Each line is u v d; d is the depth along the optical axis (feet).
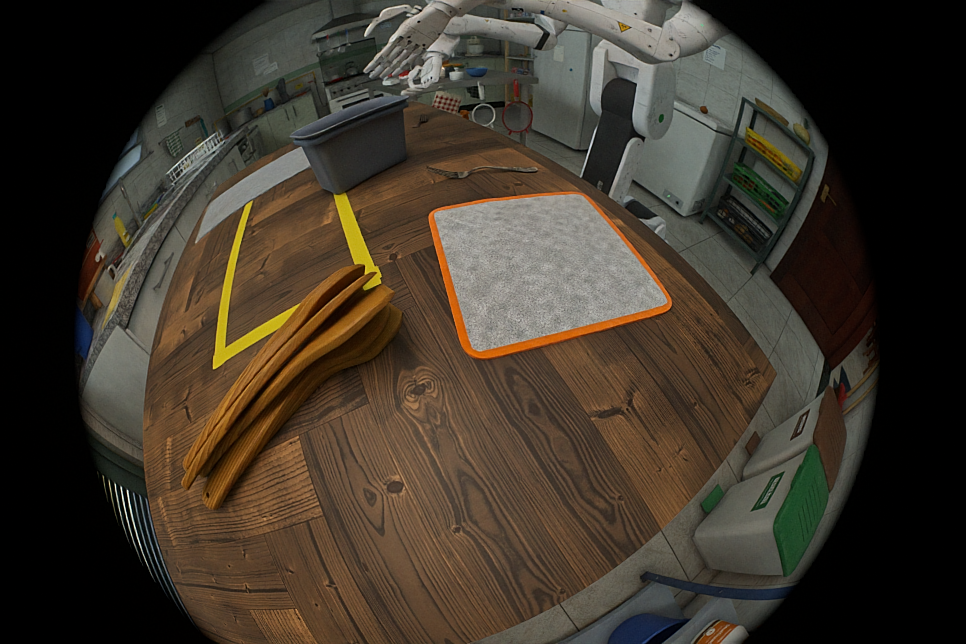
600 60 1.449
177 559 0.391
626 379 0.814
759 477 1.984
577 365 0.847
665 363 0.833
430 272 1.065
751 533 1.334
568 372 0.837
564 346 0.883
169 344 0.963
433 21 0.830
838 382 2.909
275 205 1.537
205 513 0.561
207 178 2.606
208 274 1.226
